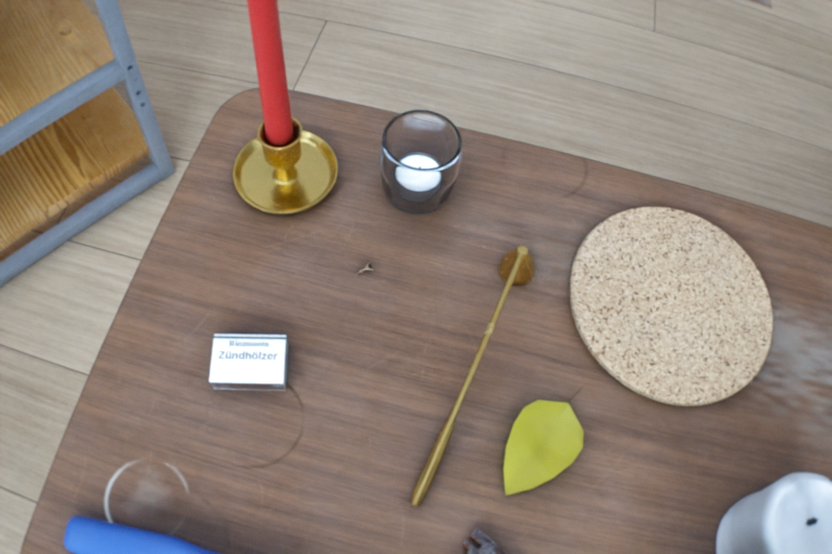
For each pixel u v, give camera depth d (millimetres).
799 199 1158
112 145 1030
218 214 566
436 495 470
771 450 498
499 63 1253
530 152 619
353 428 489
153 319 517
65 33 885
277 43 446
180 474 463
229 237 556
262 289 536
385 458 480
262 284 538
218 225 561
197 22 1260
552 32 1307
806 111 1270
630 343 524
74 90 834
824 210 1151
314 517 457
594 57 1282
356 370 510
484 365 519
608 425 502
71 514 441
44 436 871
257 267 545
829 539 397
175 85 1179
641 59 1292
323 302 534
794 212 1142
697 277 557
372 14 1295
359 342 521
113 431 473
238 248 552
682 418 508
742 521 439
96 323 956
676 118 1223
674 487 481
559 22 1323
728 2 1415
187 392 492
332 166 587
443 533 458
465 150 614
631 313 537
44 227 1025
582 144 1174
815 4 1459
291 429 485
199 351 508
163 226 557
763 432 505
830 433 507
